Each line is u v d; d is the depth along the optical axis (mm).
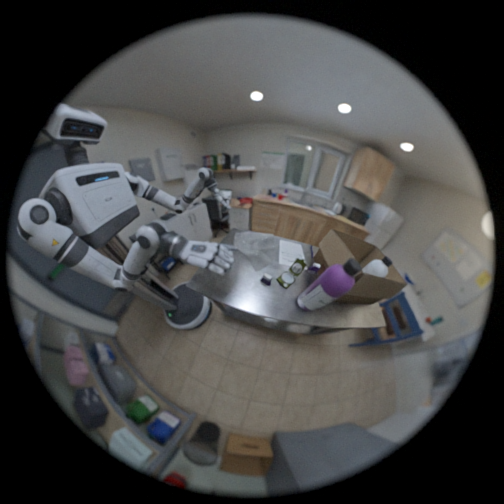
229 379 503
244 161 1406
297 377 503
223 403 324
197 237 1533
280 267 428
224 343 755
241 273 394
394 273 186
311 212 1281
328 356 602
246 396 392
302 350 700
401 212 616
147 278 470
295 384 454
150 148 508
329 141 753
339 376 408
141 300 887
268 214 1539
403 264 610
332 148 873
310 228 1465
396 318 308
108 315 481
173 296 789
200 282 347
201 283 344
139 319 708
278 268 423
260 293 334
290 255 490
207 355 644
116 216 169
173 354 572
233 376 528
